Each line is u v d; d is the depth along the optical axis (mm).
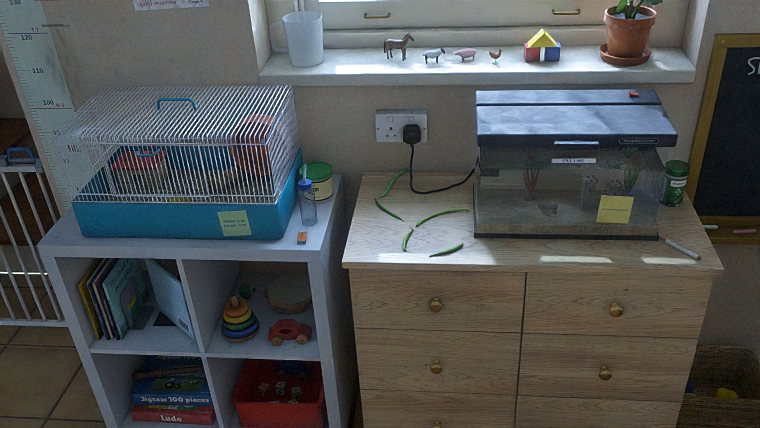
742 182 2020
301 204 1997
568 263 1690
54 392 2495
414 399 1999
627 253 1711
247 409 2216
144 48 1995
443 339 1864
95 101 1923
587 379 1891
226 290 2238
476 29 2066
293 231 1884
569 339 1821
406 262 1726
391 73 1937
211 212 1820
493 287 1753
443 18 2075
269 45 2102
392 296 1802
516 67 1923
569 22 2045
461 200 1952
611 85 1916
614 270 1674
